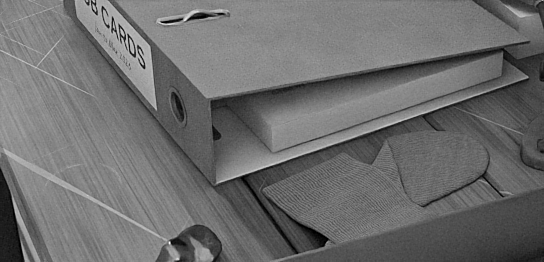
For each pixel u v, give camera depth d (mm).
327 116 900
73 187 871
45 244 817
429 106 939
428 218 727
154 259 800
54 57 1029
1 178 1493
